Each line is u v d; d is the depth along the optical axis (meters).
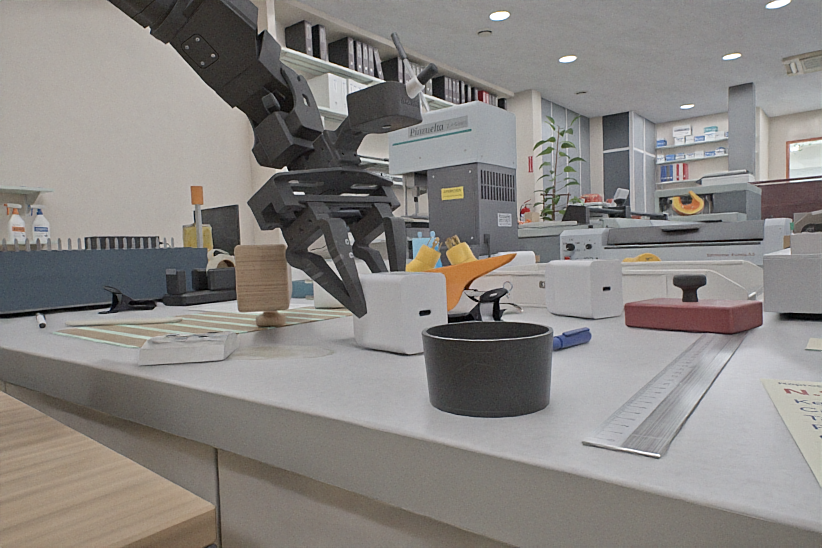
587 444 0.215
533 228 2.510
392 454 0.245
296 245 0.433
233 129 5.071
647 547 0.180
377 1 5.249
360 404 0.284
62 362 0.461
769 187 7.422
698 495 0.172
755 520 0.162
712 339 0.421
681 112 10.429
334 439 0.268
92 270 0.897
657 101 9.510
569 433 0.230
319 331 0.552
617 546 0.186
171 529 0.211
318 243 5.881
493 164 1.529
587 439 0.218
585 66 7.439
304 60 5.397
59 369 0.465
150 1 0.408
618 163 10.282
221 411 0.325
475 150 1.465
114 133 4.257
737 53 7.224
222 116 4.983
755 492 0.173
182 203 4.680
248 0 0.447
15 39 3.774
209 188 4.878
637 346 0.412
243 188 5.151
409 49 6.502
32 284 0.833
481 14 5.634
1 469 0.275
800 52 7.343
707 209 4.777
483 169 1.490
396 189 6.910
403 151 1.612
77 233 4.052
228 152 5.029
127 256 0.939
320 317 0.660
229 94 0.469
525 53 6.828
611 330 0.489
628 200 10.212
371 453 0.253
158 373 0.382
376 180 0.500
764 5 5.787
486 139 1.499
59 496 0.240
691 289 0.482
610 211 2.701
